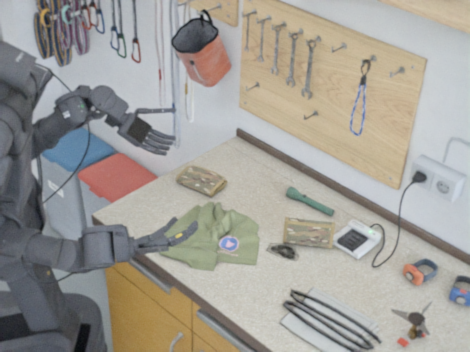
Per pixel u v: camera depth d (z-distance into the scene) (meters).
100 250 1.790
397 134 2.037
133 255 1.816
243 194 2.286
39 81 2.029
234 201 2.257
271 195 2.286
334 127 2.196
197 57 2.280
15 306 2.587
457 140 1.914
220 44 2.320
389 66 1.958
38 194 2.201
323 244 2.079
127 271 2.234
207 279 1.983
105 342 2.794
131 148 3.121
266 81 2.323
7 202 1.891
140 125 2.207
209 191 2.256
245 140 2.523
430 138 1.983
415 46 1.894
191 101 2.542
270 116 2.379
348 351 1.791
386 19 1.922
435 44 1.850
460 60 1.819
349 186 2.280
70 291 3.172
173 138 2.210
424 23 1.847
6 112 1.804
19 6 2.991
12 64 1.781
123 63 2.888
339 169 2.280
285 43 2.194
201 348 2.103
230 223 2.129
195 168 2.338
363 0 1.948
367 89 2.045
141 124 2.209
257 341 1.820
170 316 2.157
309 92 2.163
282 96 2.299
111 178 2.997
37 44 3.118
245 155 2.457
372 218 2.211
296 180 2.353
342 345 1.802
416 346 1.820
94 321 2.541
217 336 2.007
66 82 3.278
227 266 2.025
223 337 1.916
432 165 1.983
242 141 2.524
